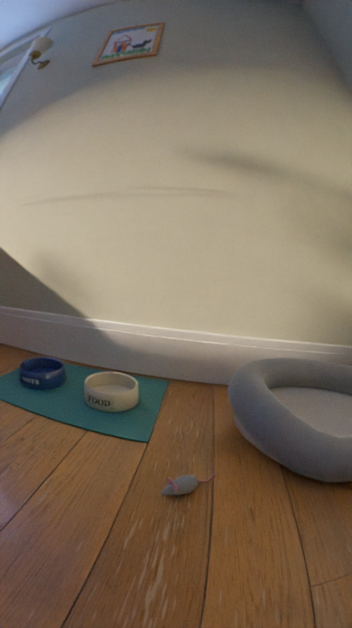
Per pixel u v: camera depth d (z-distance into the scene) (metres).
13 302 0.805
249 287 0.668
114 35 0.579
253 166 0.619
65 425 0.414
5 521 0.161
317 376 0.525
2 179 0.760
